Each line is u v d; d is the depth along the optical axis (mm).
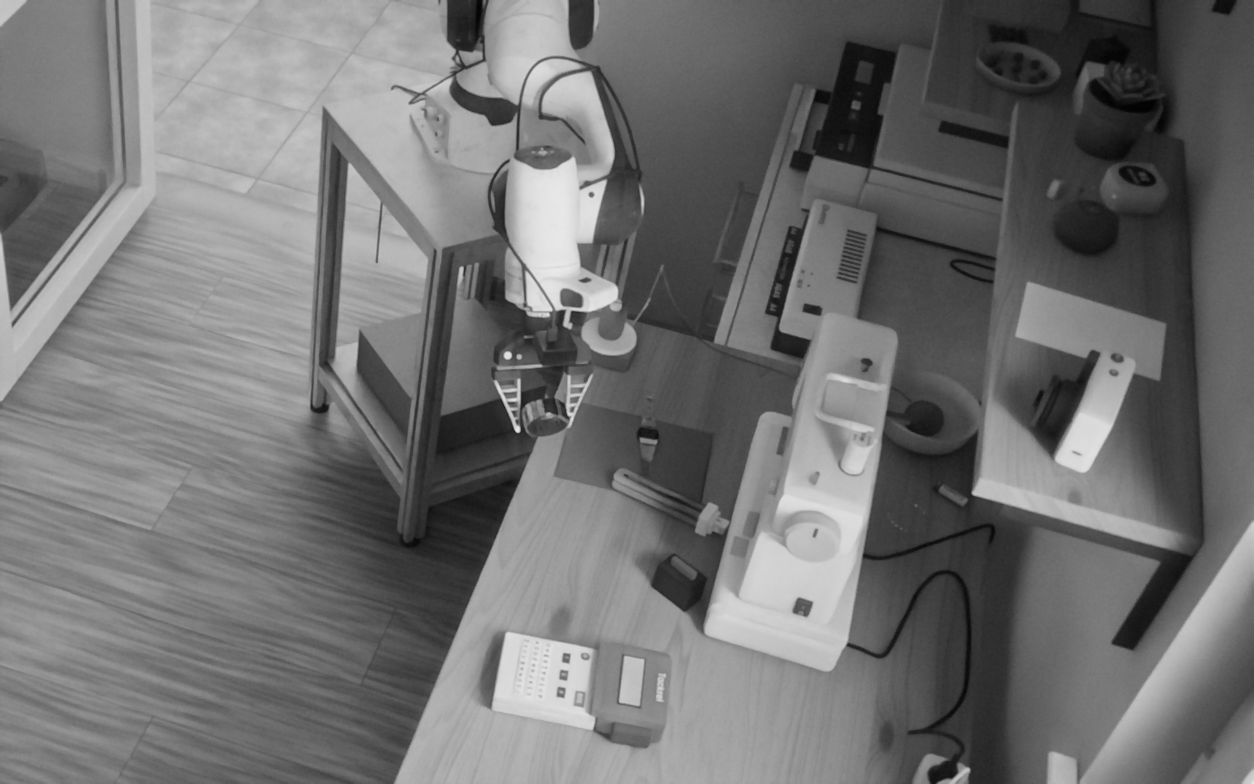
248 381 3320
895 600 2036
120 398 3248
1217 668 1416
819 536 1759
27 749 2619
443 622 2897
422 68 4293
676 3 3001
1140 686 1466
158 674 2754
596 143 1969
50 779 2582
